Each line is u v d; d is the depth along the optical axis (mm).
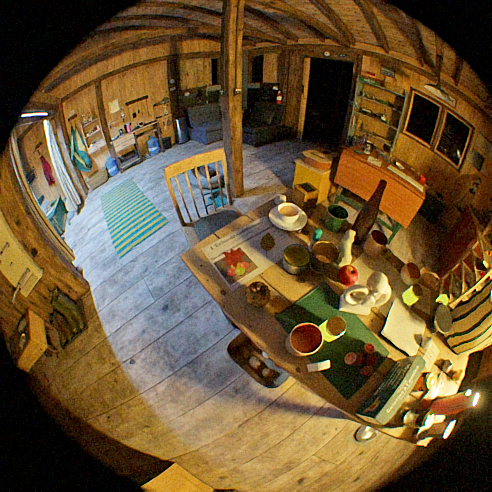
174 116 3148
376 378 342
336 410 754
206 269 579
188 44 1799
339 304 504
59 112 767
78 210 2065
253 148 3148
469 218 995
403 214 1333
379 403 238
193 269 576
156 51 1509
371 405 256
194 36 1666
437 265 1516
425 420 125
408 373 254
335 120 3574
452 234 1368
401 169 1409
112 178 2683
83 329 915
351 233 553
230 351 1002
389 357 378
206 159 994
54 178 1579
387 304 497
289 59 2228
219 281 553
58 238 986
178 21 859
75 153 1721
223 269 581
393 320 446
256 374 958
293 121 3352
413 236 1814
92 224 1814
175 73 2299
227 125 1427
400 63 960
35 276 547
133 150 2895
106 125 2044
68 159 1540
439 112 1119
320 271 557
